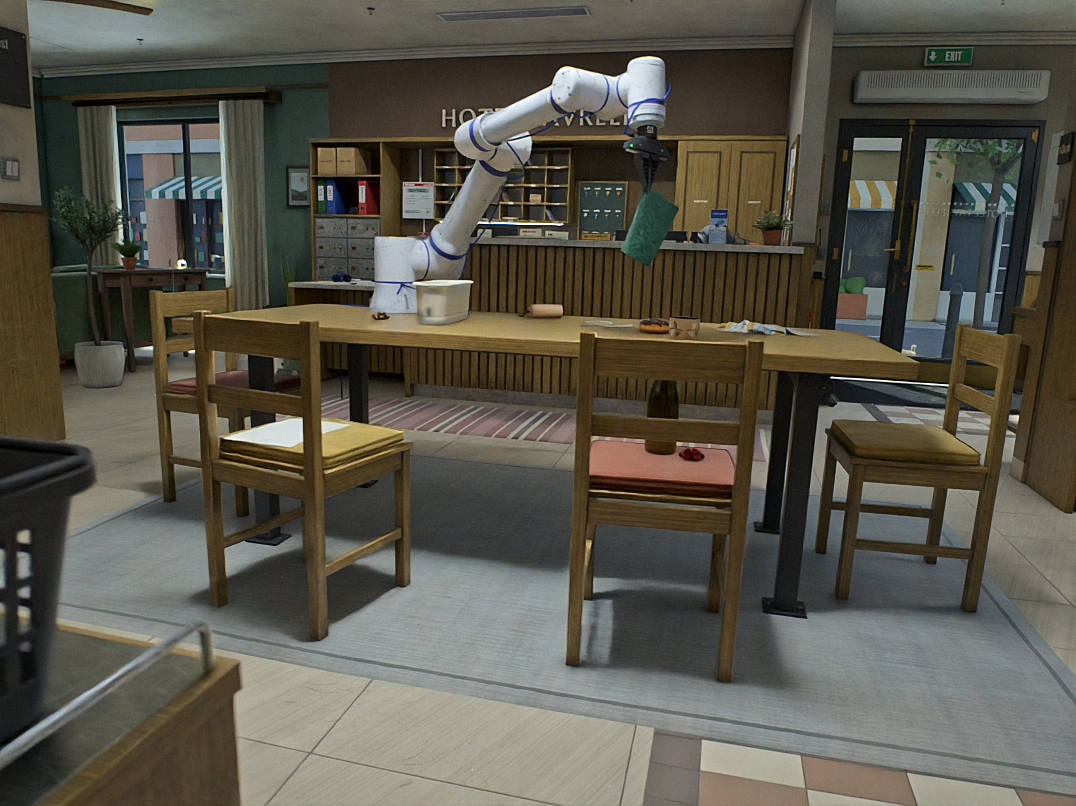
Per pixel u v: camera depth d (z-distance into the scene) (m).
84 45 7.069
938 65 5.981
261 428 2.077
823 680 1.772
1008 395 2.014
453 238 2.807
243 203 7.558
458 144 2.422
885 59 6.096
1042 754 1.504
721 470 1.812
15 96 2.977
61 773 0.504
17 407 3.117
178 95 7.427
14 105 2.977
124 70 7.812
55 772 0.505
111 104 7.810
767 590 2.263
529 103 2.116
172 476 2.853
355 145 7.110
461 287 2.512
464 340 2.116
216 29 6.505
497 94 6.929
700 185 6.220
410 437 4.033
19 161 3.039
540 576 2.315
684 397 4.694
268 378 2.416
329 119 7.376
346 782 1.385
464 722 1.581
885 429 2.317
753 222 6.172
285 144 7.540
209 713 0.624
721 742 1.540
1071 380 3.114
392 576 2.277
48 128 8.205
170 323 6.623
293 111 7.453
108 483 3.079
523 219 6.848
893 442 2.159
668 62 6.515
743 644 1.934
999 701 1.694
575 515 1.732
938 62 5.966
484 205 2.690
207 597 2.092
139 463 3.382
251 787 1.360
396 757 1.462
